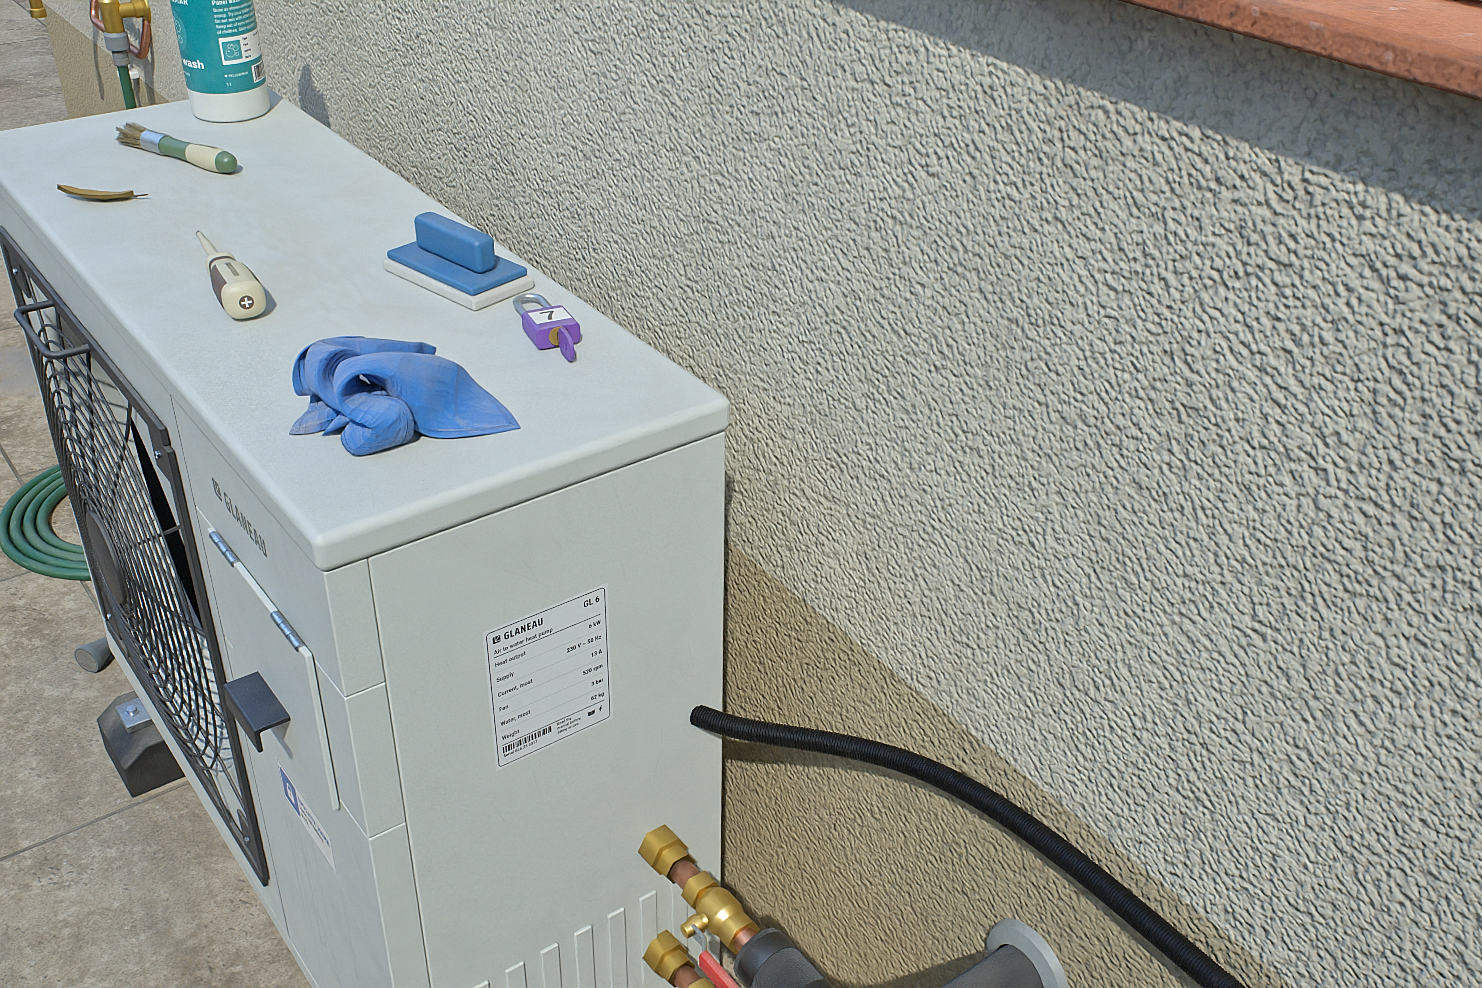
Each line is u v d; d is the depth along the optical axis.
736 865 1.629
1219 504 0.906
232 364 1.174
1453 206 0.727
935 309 1.065
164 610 1.422
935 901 1.316
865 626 1.269
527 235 1.562
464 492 1.027
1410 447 0.787
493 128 1.549
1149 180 0.872
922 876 1.321
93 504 1.520
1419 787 0.852
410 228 1.416
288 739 1.210
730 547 1.417
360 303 1.273
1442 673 0.815
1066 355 0.972
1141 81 0.855
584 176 1.423
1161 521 0.950
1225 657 0.942
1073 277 0.946
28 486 2.463
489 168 1.586
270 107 1.712
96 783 1.899
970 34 0.953
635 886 1.352
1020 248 0.976
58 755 1.941
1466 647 0.798
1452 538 0.784
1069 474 1.005
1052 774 1.123
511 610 1.106
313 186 1.504
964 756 1.210
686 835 1.364
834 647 1.321
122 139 1.583
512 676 1.137
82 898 1.738
